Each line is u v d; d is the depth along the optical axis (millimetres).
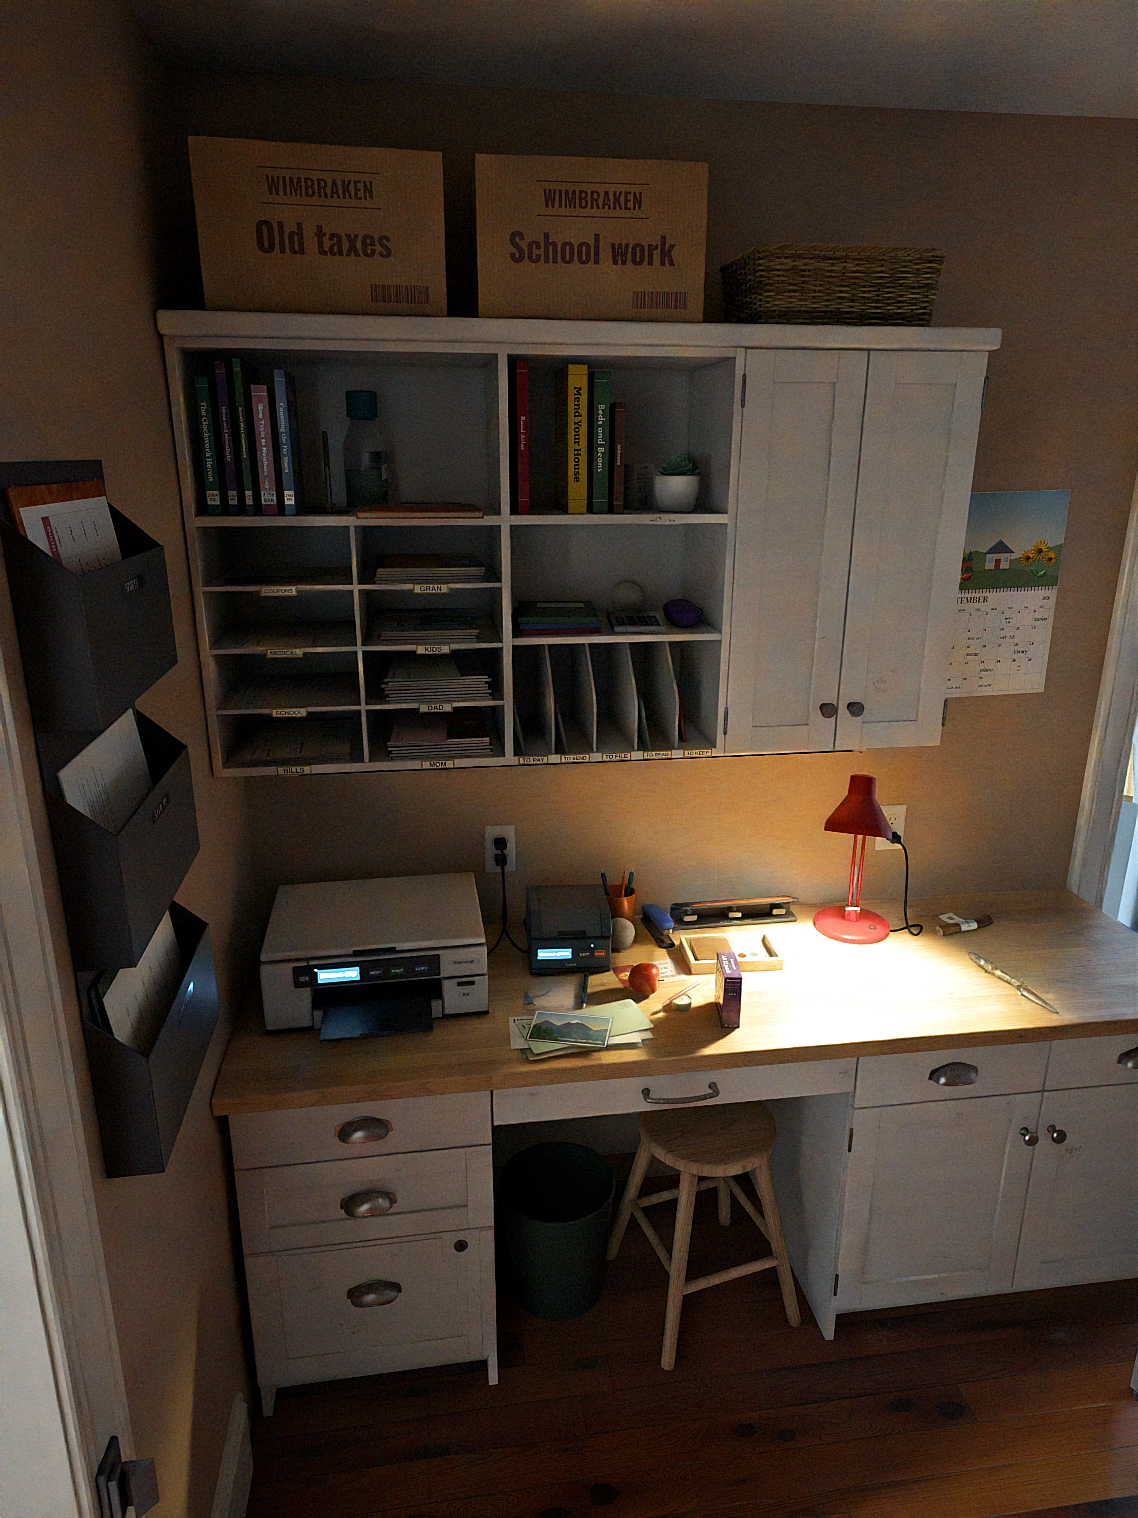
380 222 1561
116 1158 1143
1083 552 2233
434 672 1821
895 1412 1952
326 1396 1980
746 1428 1918
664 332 1646
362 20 1523
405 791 2160
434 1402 1967
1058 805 2422
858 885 2254
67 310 1147
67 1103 989
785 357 1717
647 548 2073
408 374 1903
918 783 2345
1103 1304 2202
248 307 1562
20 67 1045
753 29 1550
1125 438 2168
